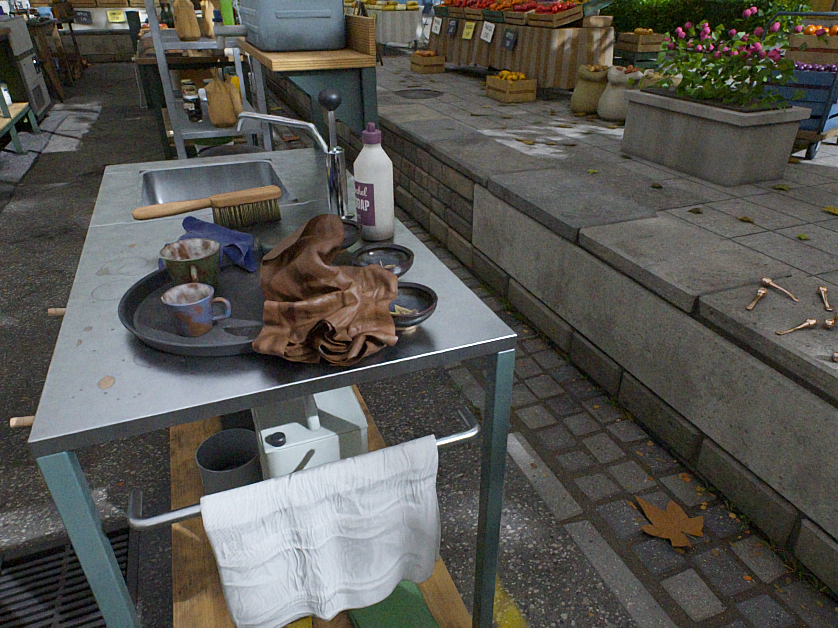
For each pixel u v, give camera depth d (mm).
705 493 1583
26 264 2899
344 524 707
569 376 2052
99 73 9112
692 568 1388
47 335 2311
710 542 1452
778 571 1376
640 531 1475
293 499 658
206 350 700
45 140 5202
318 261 686
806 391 1291
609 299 1857
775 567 1385
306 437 1025
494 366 773
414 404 1917
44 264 2899
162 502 1561
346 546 725
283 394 666
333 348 685
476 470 1655
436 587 1218
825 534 1312
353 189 1299
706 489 1586
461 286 877
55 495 620
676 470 1665
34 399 1954
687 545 1421
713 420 1545
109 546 697
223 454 1495
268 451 998
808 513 1335
